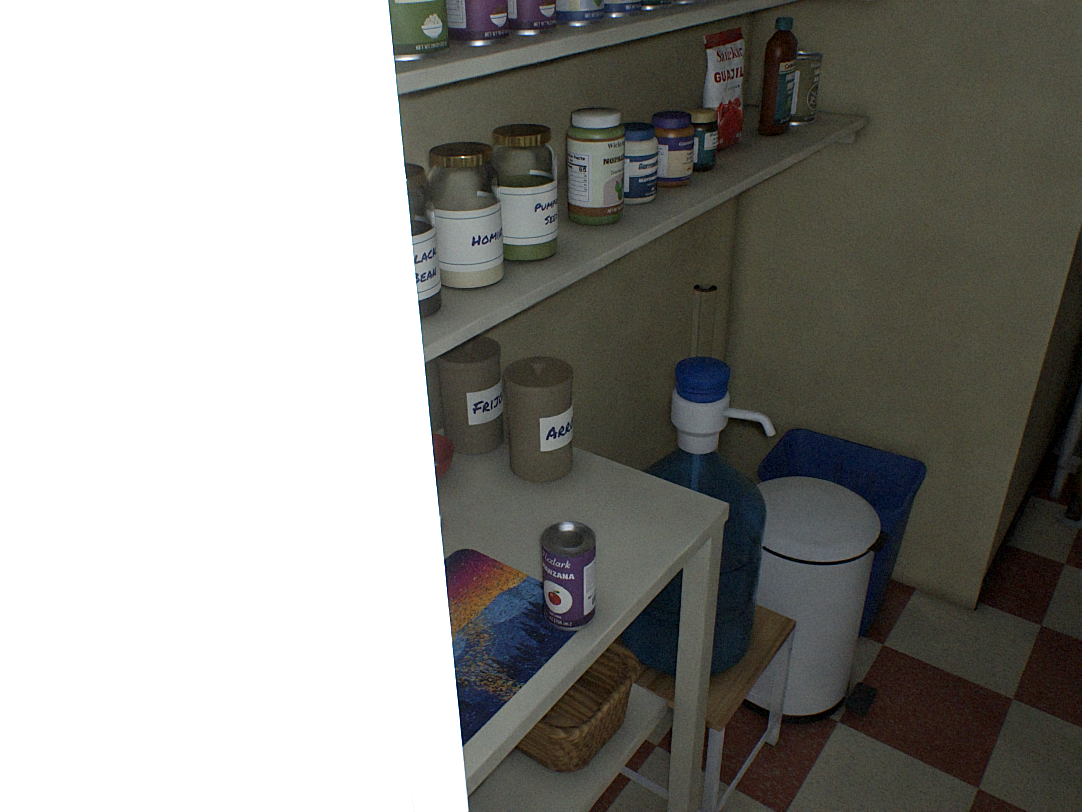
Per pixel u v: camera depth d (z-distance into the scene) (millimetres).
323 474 99
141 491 81
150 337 77
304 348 91
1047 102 1817
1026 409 2091
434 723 141
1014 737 2027
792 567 1871
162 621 87
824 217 2198
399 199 103
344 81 92
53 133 66
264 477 92
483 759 970
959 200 1994
